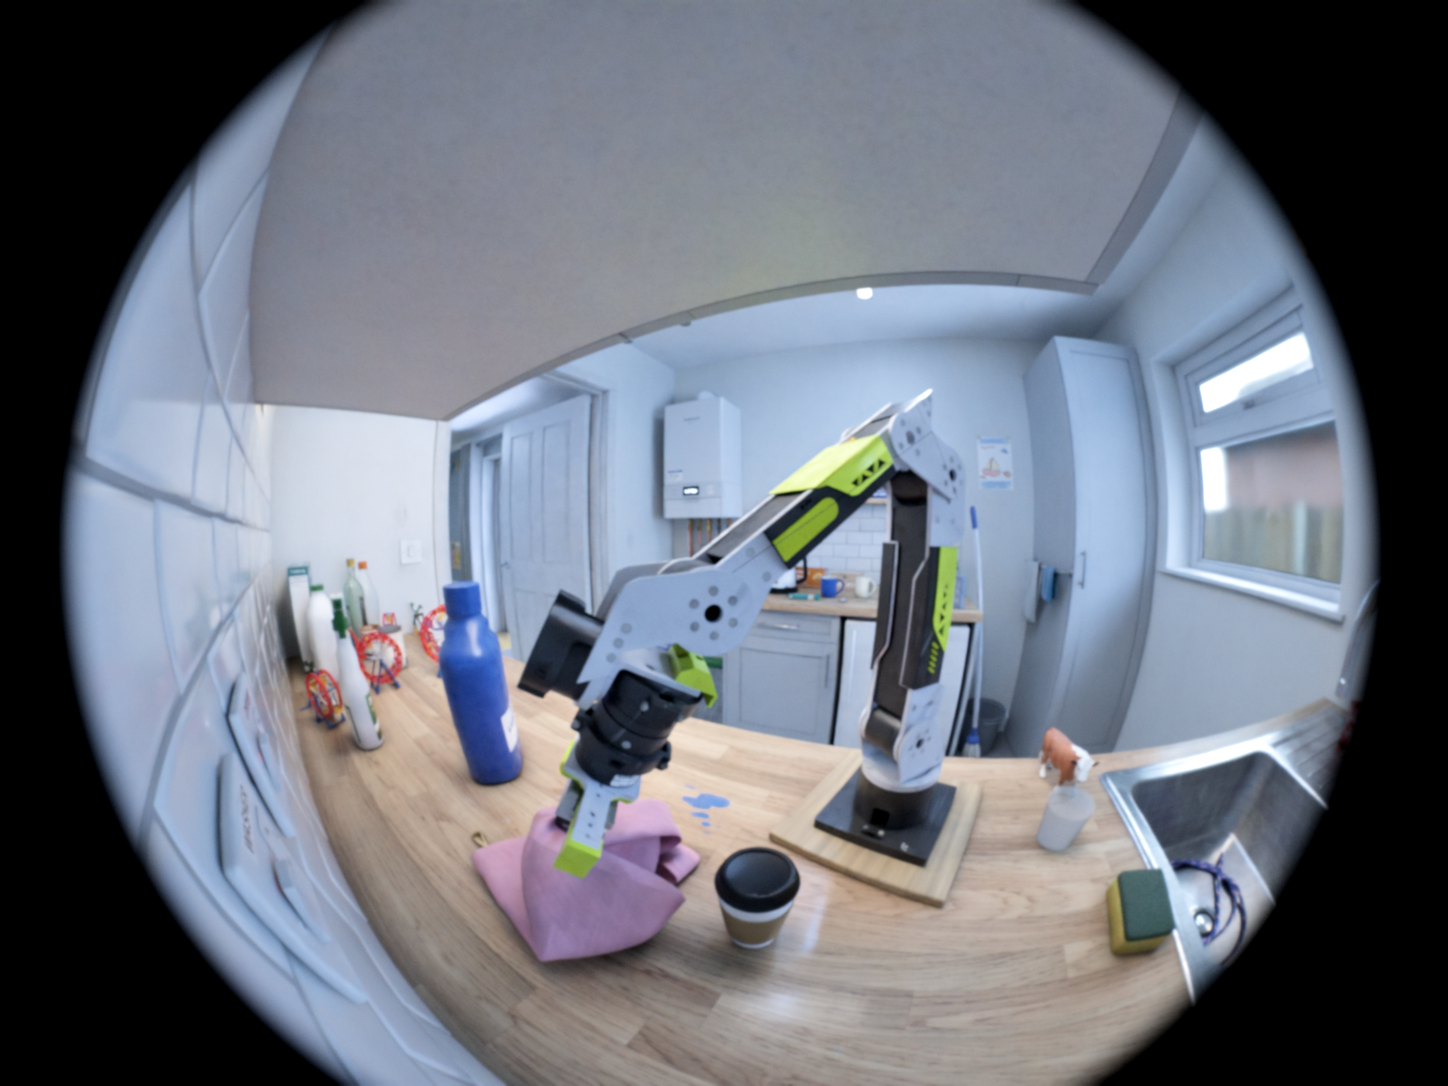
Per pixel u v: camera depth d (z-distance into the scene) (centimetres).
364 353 21.7
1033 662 148.3
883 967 15.8
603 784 22.8
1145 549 94.6
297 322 12.7
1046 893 16.7
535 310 23.6
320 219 6.2
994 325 146.8
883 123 7.6
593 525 203.9
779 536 23.6
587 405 197.5
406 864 21.6
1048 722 118.2
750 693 182.6
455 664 38.5
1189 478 73.2
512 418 332.7
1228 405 40.4
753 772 49.0
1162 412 77.4
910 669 30.4
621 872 21.6
